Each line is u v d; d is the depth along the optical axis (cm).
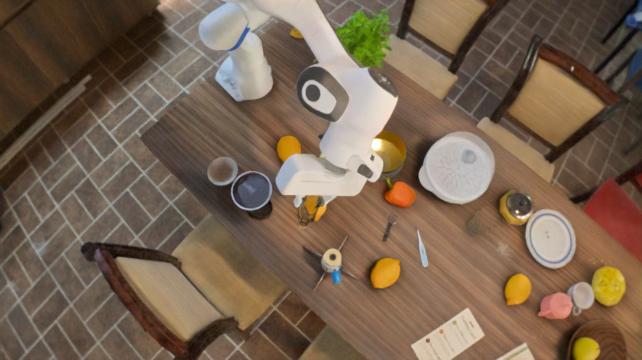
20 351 157.6
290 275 107.1
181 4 256.4
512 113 152.0
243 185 101.3
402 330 100.7
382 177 114.8
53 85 211.2
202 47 238.5
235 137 125.2
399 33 180.1
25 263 177.5
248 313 128.5
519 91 142.1
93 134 211.4
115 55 237.0
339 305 103.7
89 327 165.9
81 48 212.5
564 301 94.1
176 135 125.4
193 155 122.4
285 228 112.8
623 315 100.0
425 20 163.6
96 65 233.7
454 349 98.0
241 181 101.8
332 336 125.6
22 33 171.9
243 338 155.7
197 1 257.4
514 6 262.1
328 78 63.3
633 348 95.3
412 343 99.2
